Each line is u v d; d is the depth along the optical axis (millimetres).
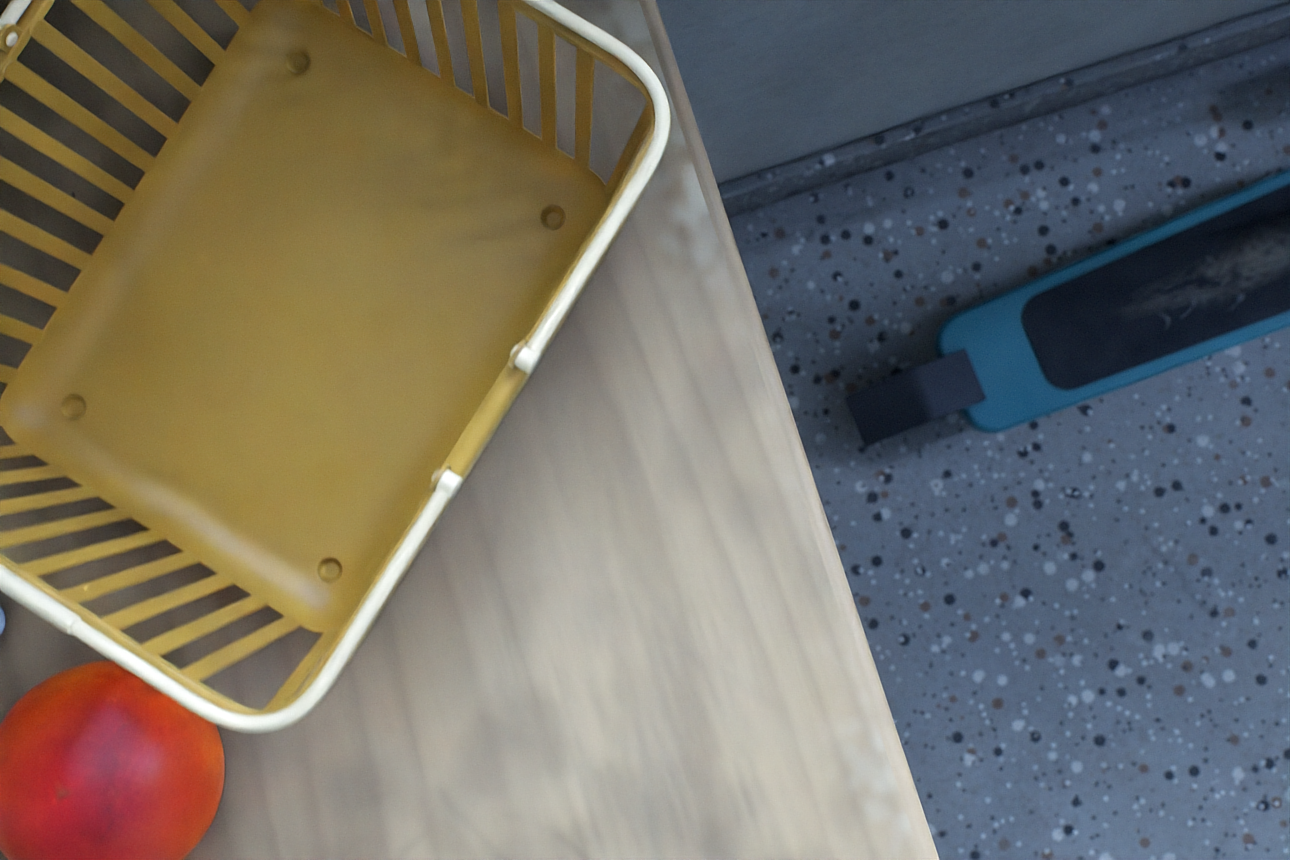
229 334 377
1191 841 1145
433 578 376
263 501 374
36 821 323
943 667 1160
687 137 383
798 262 1187
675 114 383
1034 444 1172
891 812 368
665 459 377
